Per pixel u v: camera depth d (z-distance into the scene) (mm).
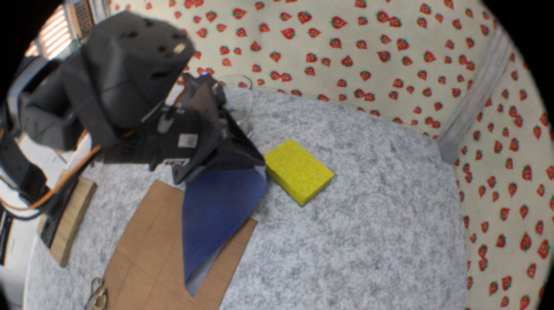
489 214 224
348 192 332
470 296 216
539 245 72
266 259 278
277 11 278
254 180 285
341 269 271
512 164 161
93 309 208
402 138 407
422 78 301
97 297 217
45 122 68
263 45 358
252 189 282
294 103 444
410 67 293
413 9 177
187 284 230
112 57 61
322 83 412
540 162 80
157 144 149
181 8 276
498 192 203
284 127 402
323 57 352
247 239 287
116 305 221
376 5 207
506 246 159
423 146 401
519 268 110
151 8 262
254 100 447
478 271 219
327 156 368
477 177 274
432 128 396
